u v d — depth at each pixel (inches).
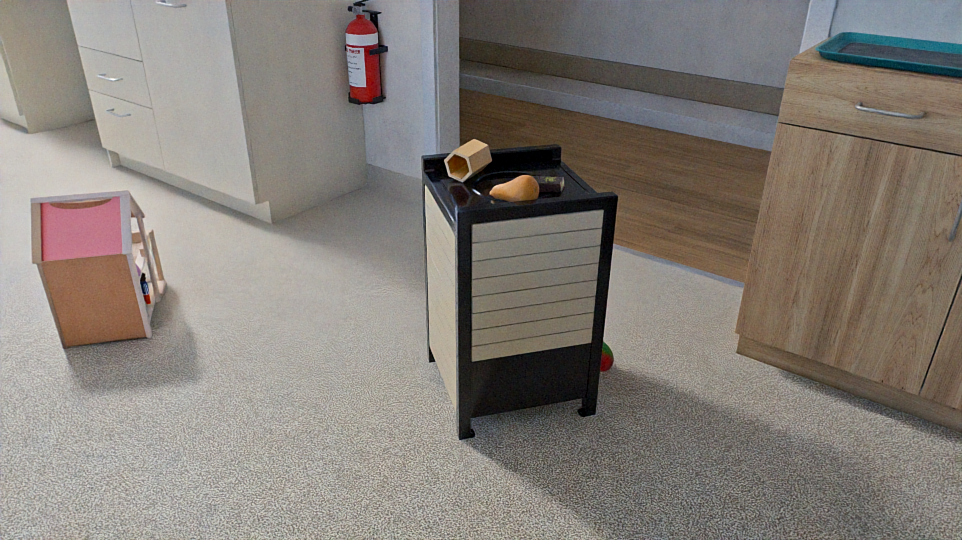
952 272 66.13
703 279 100.89
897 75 62.93
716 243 110.92
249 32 101.82
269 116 108.67
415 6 109.08
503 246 62.94
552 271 65.58
